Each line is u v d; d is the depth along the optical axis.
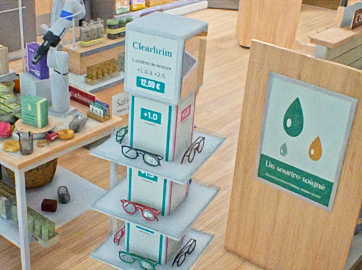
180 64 1.524
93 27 4.342
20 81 3.185
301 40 7.254
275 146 2.949
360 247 3.272
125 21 4.579
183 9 7.869
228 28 7.495
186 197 1.875
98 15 7.039
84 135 2.921
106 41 4.507
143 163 1.665
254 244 3.268
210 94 5.502
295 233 3.056
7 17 5.615
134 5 7.116
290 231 3.073
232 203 3.270
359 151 2.661
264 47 2.796
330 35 2.688
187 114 1.694
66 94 3.074
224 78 5.900
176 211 1.801
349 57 2.890
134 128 1.691
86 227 3.519
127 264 1.857
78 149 4.372
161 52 1.531
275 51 2.764
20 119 2.927
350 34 2.726
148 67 1.569
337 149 2.728
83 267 3.194
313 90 2.704
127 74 1.610
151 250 1.859
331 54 2.683
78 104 3.245
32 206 3.199
